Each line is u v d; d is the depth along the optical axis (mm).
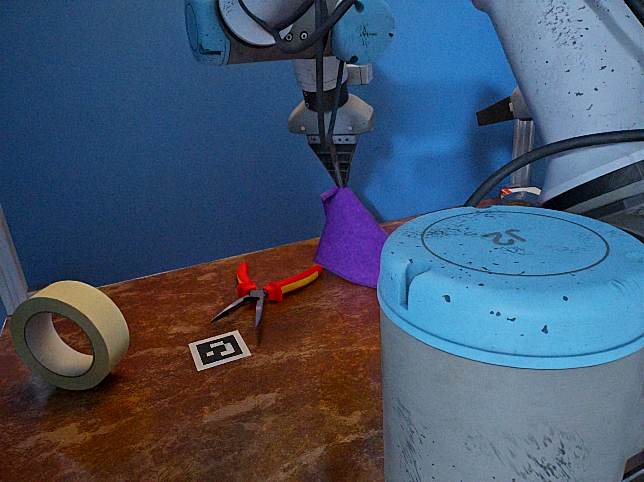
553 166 242
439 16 855
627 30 220
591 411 137
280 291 654
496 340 132
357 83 637
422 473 166
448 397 146
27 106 640
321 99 345
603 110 220
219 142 761
